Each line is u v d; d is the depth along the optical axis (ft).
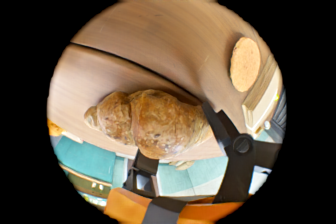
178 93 0.267
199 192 5.396
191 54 0.198
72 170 1.674
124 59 0.186
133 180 0.169
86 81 0.166
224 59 0.214
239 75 0.213
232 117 0.431
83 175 2.011
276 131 1.541
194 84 0.258
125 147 0.382
